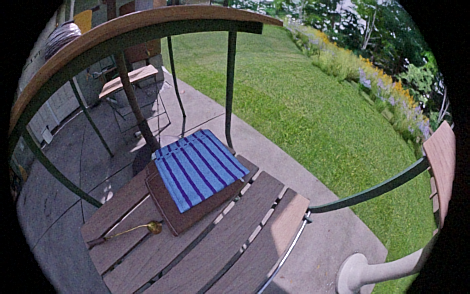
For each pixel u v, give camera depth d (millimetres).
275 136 1019
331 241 515
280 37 4582
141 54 1198
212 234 196
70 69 90
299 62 3285
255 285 142
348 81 3183
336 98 1759
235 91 1431
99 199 575
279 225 209
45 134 663
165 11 107
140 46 1108
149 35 173
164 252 167
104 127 1006
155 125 1026
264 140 972
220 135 979
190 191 225
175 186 229
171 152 284
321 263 443
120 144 876
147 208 211
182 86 1512
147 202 219
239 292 134
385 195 652
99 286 217
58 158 683
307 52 4671
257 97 1390
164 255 163
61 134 927
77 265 223
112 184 659
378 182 753
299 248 515
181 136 956
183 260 163
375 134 1231
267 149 918
